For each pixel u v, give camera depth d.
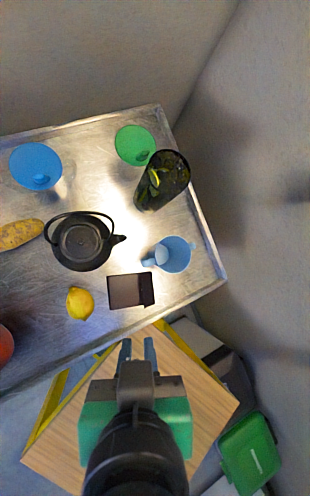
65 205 0.384
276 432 0.952
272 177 0.432
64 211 0.383
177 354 0.534
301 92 0.324
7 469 1.080
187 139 0.652
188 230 0.451
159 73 0.435
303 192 0.386
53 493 1.134
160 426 0.110
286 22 0.306
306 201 0.388
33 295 0.365
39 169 0.283
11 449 1.088
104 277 0.399
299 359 0.592
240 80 0.409
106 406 0.125
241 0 0.349
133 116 0.417
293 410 0.736
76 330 0.382
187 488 0.095
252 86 0.392
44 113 0.410
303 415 0.691
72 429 0.460
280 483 1.199
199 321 1.344
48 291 0.372
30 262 0.365
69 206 0.386
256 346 0.792
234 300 0.802
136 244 0.418
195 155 0.648
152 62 0.399
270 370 0.769
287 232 0.454
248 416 0.868
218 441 0.829
